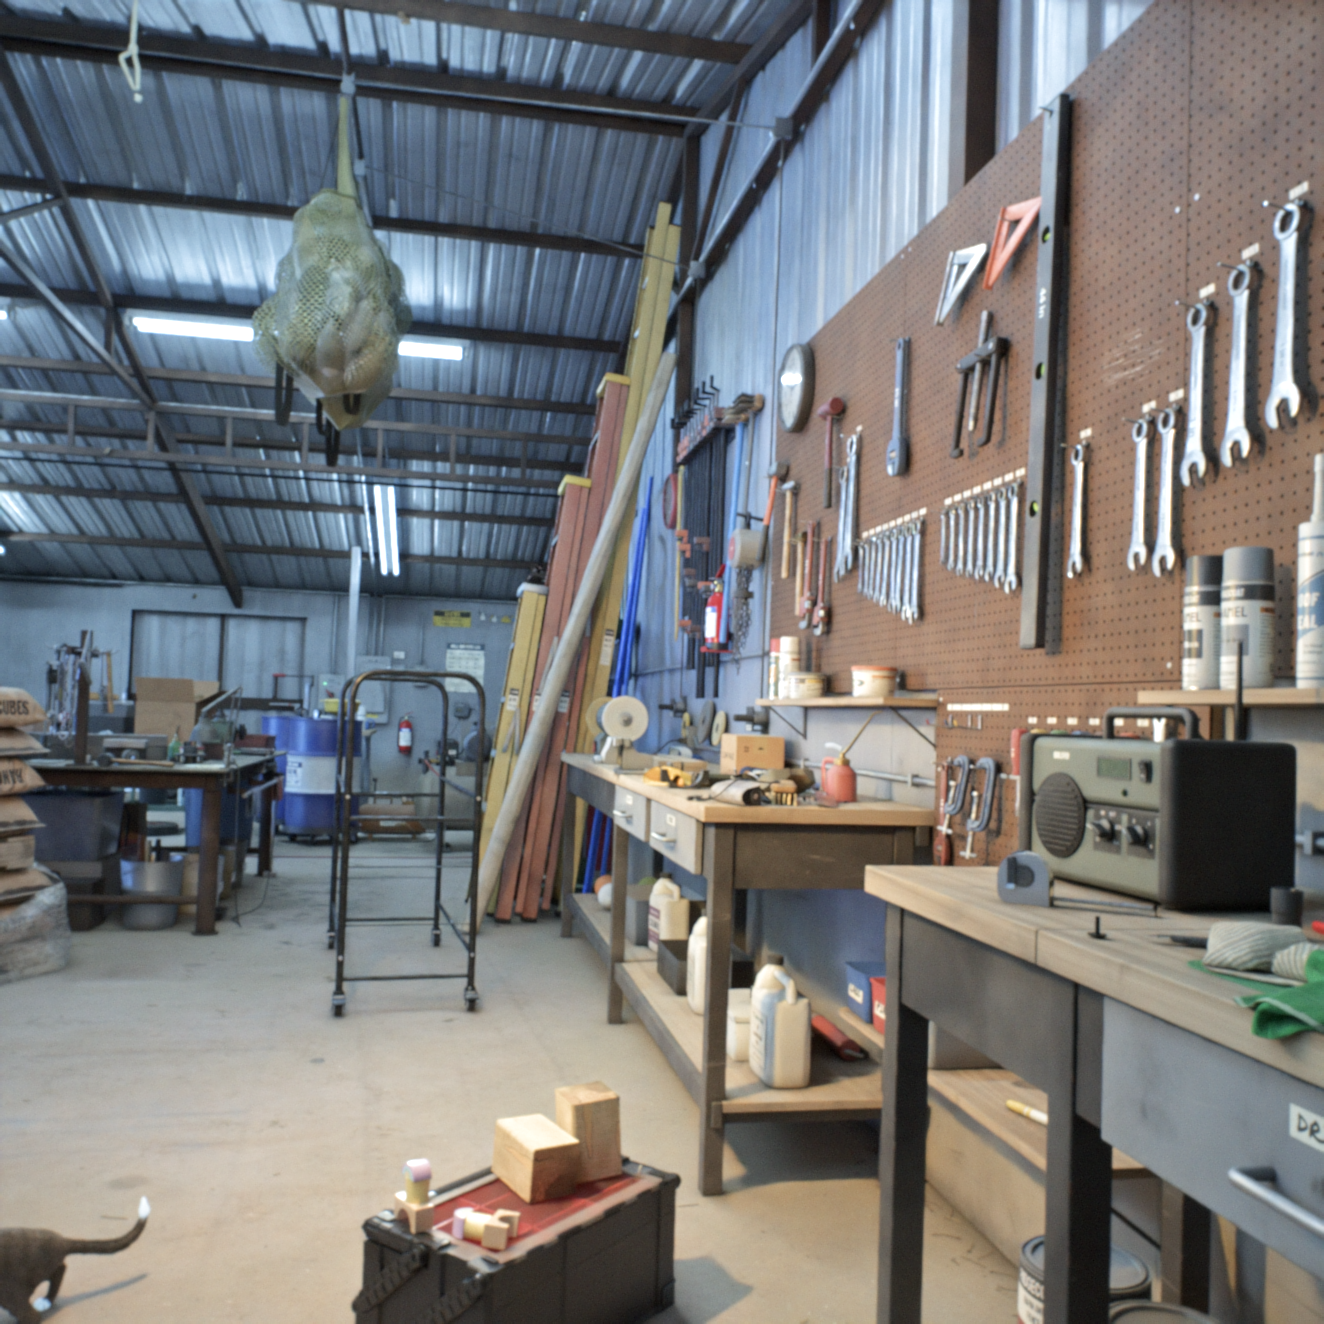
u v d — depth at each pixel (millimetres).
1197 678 1703
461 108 6440
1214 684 1692
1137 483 2037
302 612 14031
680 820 3066
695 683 5650
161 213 7391
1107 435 2169
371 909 6416
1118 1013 1100
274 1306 2176
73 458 10673
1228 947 1021
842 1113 2819
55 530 12267
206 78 6320
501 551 12969
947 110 3248
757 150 5300
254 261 7915
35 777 4751
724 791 2846
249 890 6908
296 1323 2120
